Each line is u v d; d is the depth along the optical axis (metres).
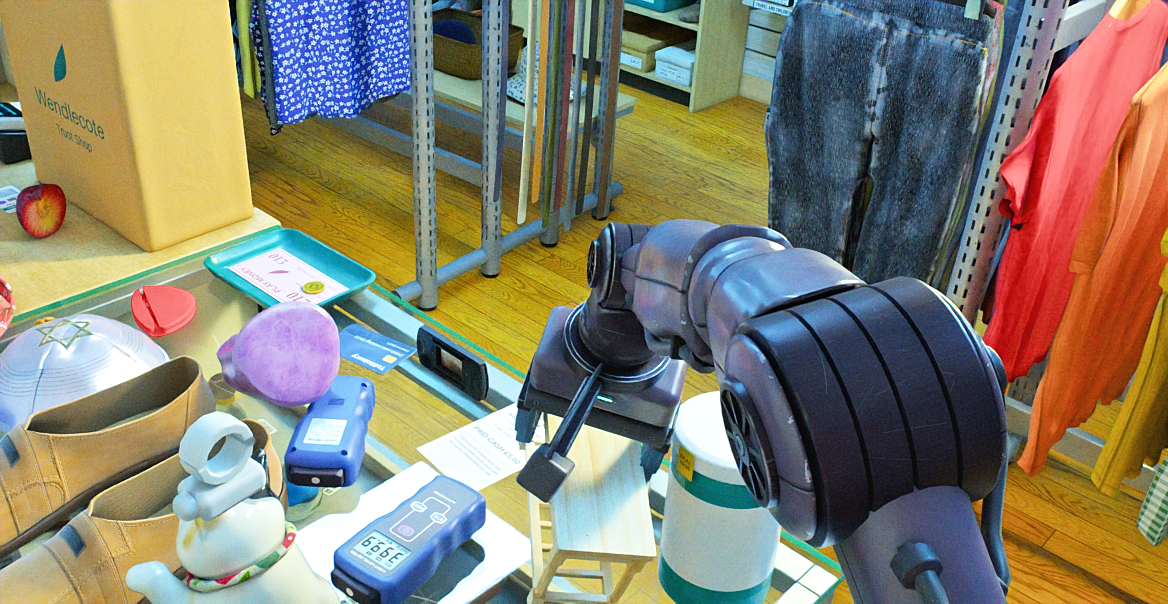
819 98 1.907
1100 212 1.352
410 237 3.233
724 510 0.738
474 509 0.839
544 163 3.086
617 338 0.631
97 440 0.850
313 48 2.566
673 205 3.505
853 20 1.804
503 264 3.115
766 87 4.322
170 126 1.188
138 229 1.226
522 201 2.898
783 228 2.061
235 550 0.675
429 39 2.496
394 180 3.577
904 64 1.758
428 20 2.471
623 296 0.603
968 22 1.656
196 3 1.156
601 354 0.644
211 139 1.234
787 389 0.299
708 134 4.050
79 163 1.271
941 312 0.305
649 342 0.513
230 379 0.963
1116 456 1.484
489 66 2.718
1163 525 1.522
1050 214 1.501
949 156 1.738
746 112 4.268
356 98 2.725
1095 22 1.687
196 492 0.540
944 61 1.700
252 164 3.638
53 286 1.160
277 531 0.698
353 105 2.723
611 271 0.599
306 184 3.521
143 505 0.820
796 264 0.357
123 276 1.186
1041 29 1.528
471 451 0.948
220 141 1.245
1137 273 1.589
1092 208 1.359
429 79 2.544
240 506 0.682
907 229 1.847
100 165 1.233
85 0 1.109
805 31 1.880
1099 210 1.352
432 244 2.772
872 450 0.292
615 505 0.702
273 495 0.708
